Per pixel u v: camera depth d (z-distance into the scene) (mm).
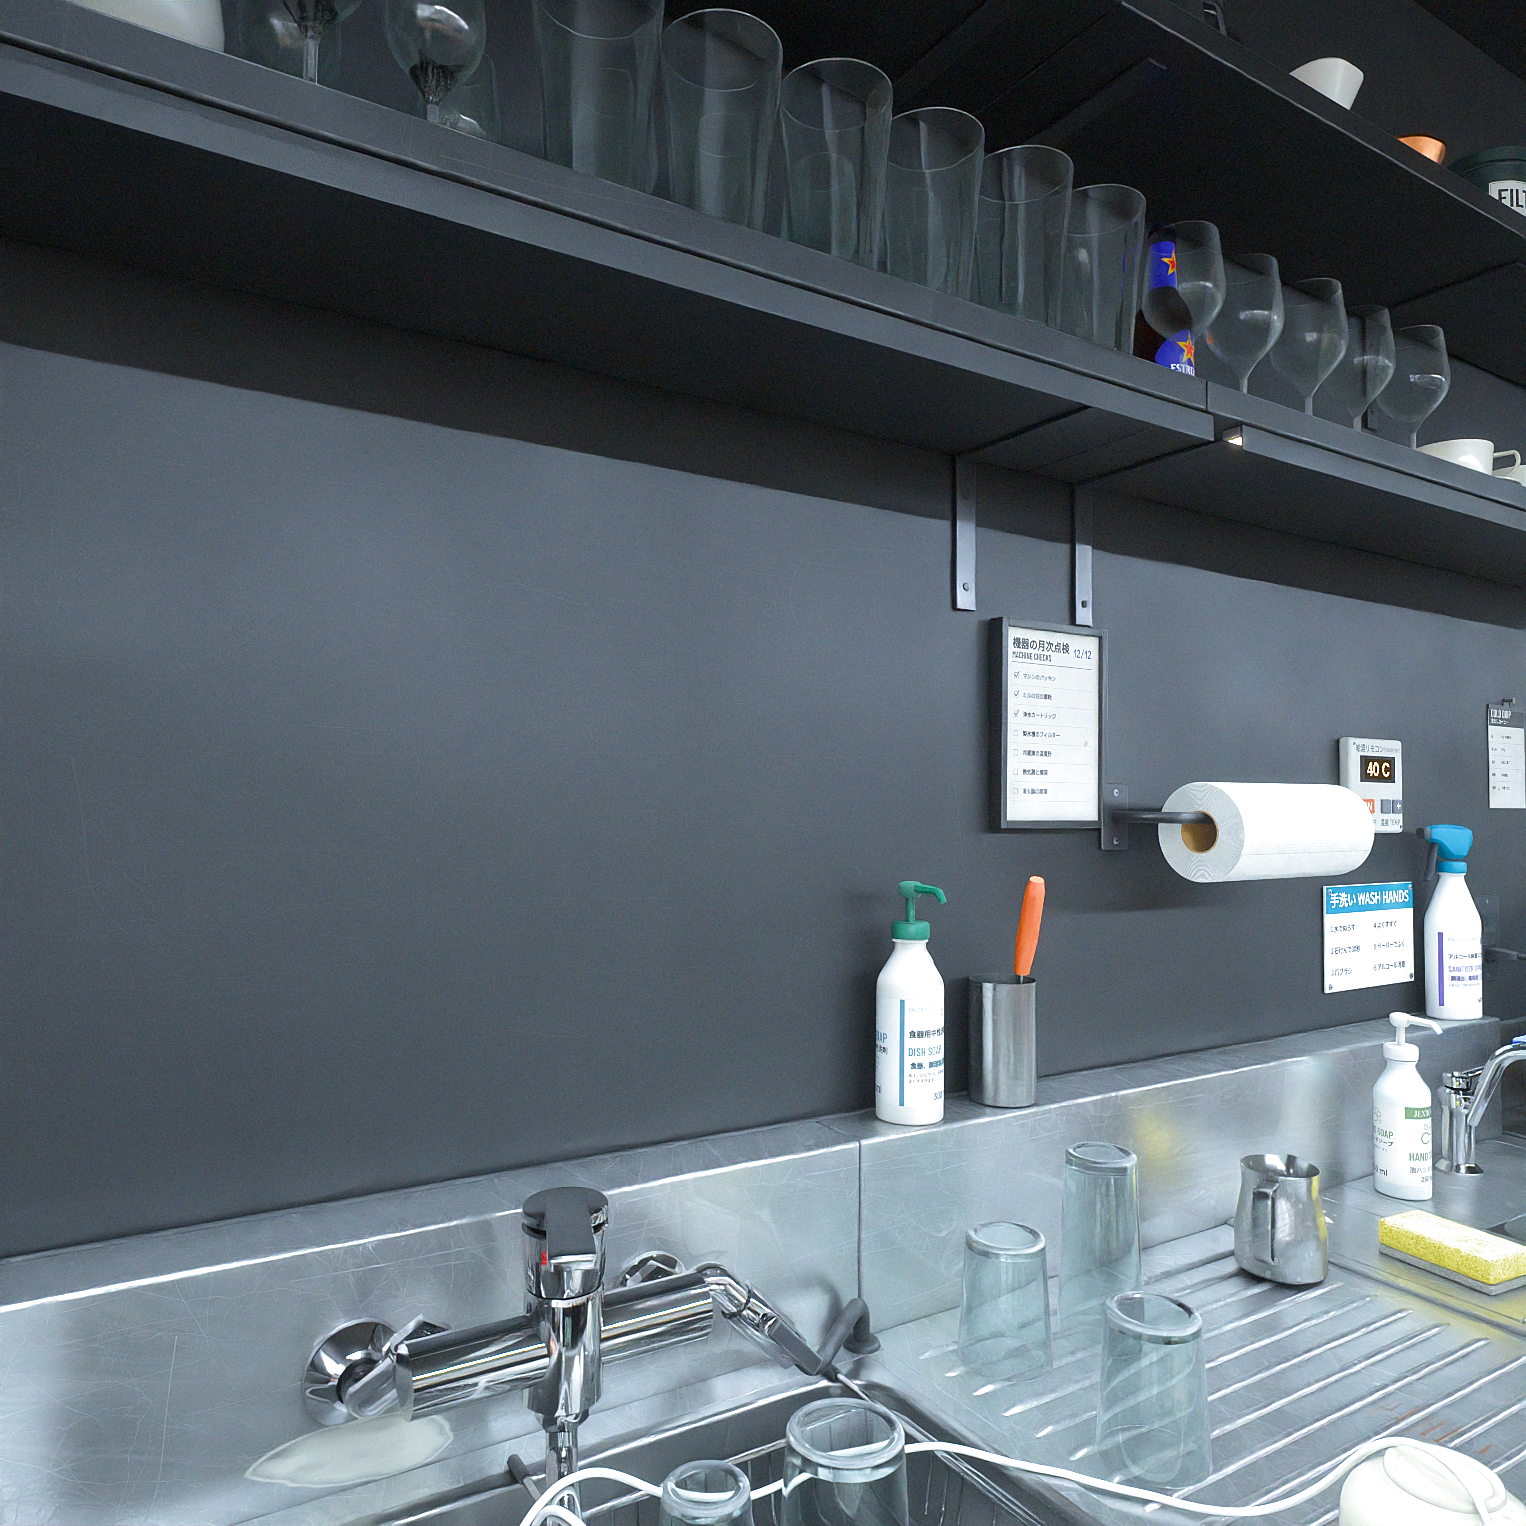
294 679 730
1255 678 1287
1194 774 1222
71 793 662
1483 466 1266
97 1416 600
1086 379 846
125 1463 607
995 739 1051
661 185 889
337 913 740
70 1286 604
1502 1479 695
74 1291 599
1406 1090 1183
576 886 831
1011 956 1067
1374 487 1056
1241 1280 982
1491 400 1609
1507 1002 1578
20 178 590
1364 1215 1131
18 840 647
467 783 790
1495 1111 1412
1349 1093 1240
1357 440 1034
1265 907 1283
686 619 889
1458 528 1294
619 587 858
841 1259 865
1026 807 1066
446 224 632
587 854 837
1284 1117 1175
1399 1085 1188
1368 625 1417
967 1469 684
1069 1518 650
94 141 555
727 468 914
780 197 950
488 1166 789
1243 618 1278
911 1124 920
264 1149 712
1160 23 899
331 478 747
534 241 611
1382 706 1429
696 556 895
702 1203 801
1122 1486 673
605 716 848
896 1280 893
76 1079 659
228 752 708
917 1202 907
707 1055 886
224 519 711
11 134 550
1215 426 955
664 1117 864
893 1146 895
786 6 882
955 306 769
